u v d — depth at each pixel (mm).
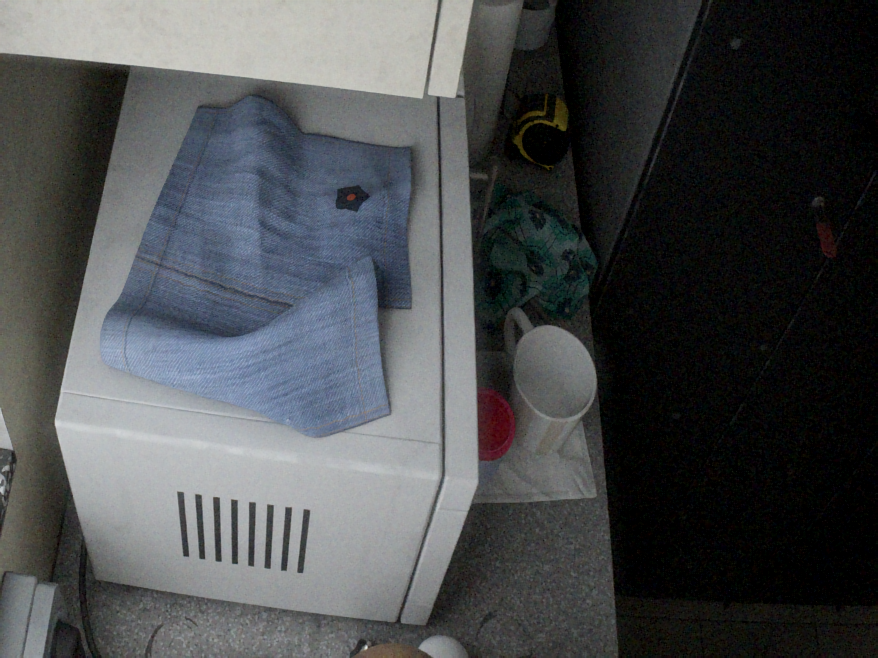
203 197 863
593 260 1184
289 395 738
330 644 932
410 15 504
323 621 945
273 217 846
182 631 937
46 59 826
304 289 814
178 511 820
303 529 813
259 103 885
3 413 773
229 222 845
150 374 757
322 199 864
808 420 1348
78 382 770
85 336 792
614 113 1205
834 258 1113
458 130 922
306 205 864
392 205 847
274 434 748
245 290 814
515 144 1247
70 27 538
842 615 1842
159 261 830
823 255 1112
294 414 739
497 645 930
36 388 871
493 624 942
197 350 740
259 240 835
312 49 528
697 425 1386
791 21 900
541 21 1347
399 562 836
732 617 1854
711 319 1221
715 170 1048
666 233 1126
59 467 977
